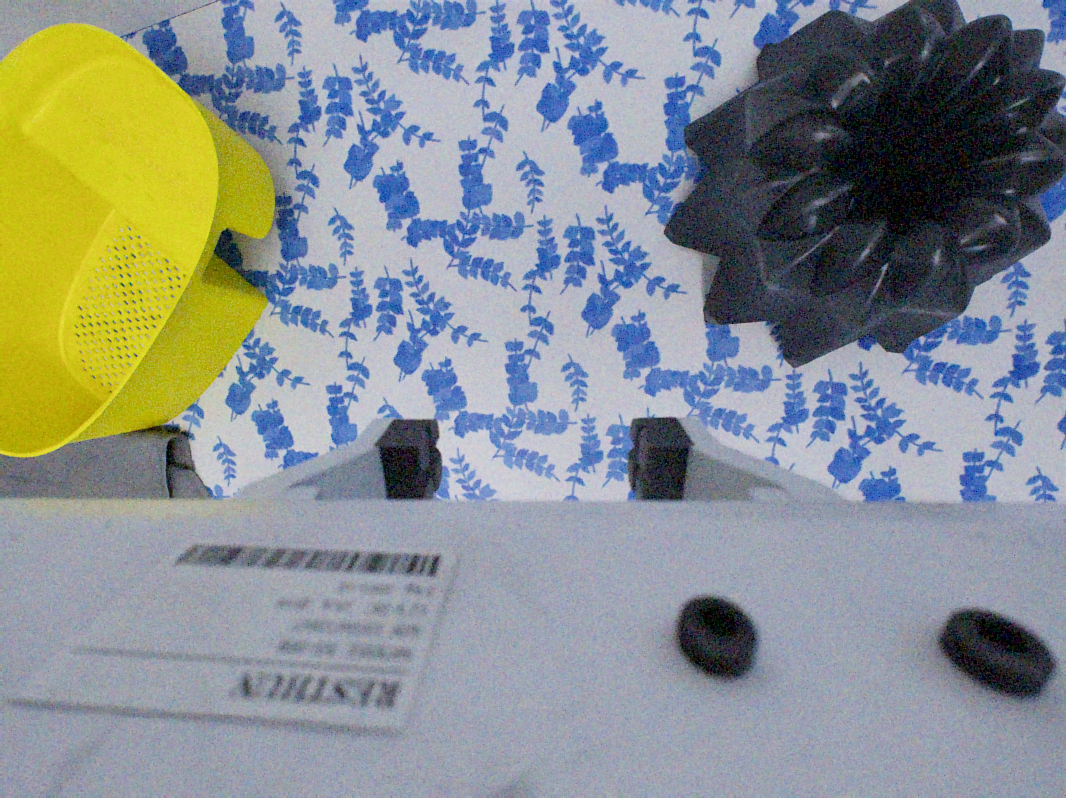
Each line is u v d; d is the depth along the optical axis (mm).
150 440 410
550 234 373
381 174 382
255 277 404
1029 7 320
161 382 359
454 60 365
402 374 400
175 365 357
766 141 277
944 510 54
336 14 371
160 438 410
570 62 356
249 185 325
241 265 404
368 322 398
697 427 96
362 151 381
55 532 53
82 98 317
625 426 384
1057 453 351
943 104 265
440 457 110
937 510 54
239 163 315
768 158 280
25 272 383
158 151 315
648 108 354
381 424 101
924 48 247
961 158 276
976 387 352
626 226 366
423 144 376
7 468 452
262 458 424
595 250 371
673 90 351
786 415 370
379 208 385
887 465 366
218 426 425
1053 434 350
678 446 89
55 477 446
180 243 321
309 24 374
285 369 411
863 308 285
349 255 393
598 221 368
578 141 362
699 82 348
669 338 372
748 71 344
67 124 320
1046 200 333
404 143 377
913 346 354
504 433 396
